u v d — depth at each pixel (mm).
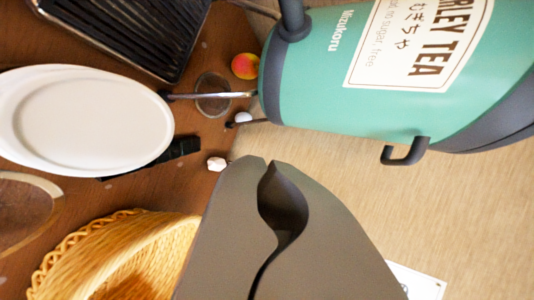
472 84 121
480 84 119
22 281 168
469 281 265
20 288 168
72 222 188
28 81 59
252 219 54
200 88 283
